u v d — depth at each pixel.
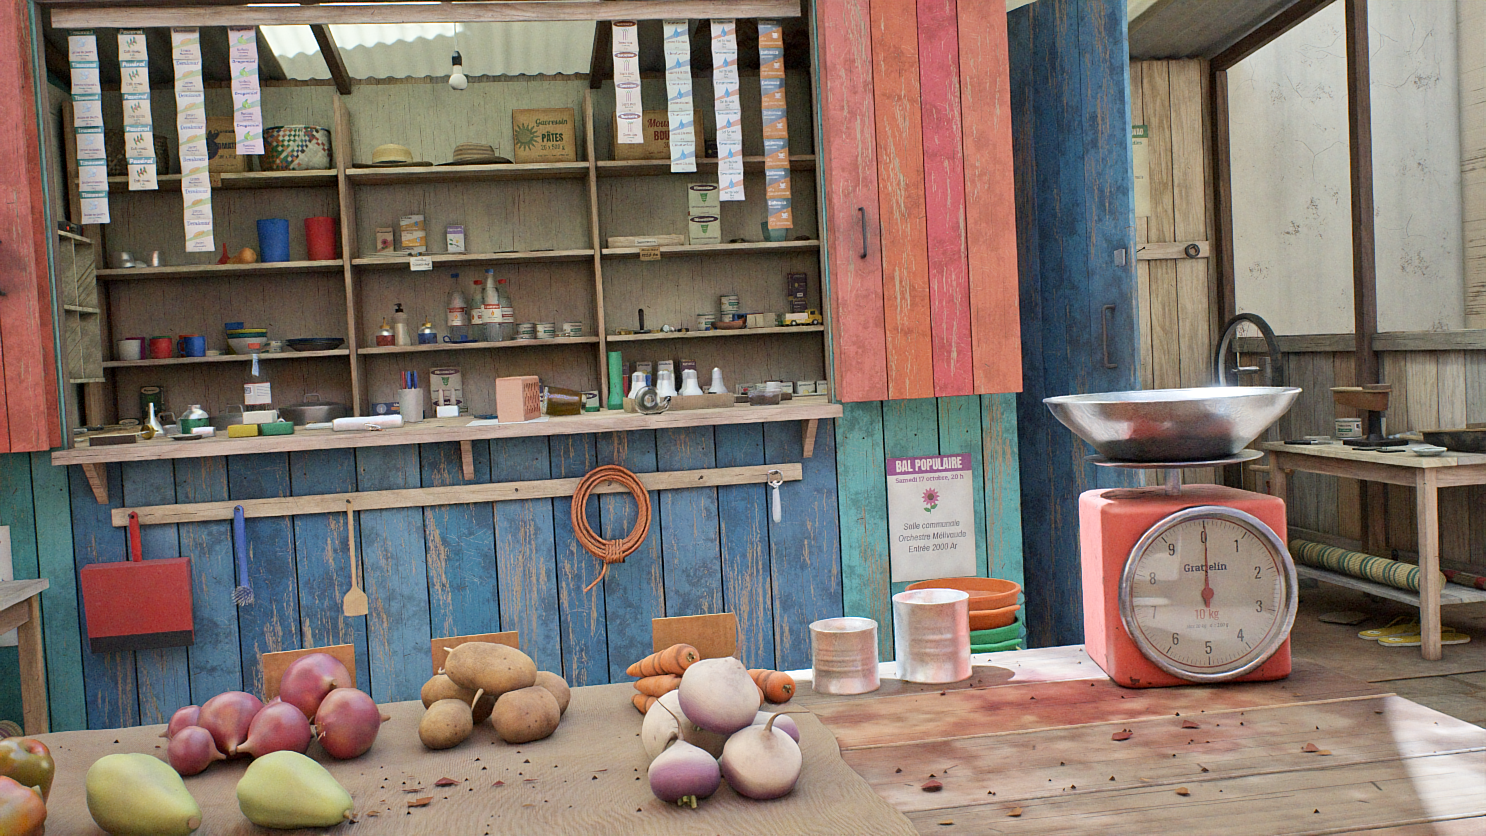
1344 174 6.187
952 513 3.738
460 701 1.209
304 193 5.434
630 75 3.661
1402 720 1.132
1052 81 3.841
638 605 3.617
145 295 5.356
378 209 5.481
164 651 3.433
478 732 1.236
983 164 3.522
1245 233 6.123
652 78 5.632
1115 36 3.595
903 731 1.175
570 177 5.561
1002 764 1.072
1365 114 4.989
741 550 3.654
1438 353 4.709
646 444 3.603
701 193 5.428
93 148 3.457
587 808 1.009
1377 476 4.332
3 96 3.150
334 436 3.359
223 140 5.115
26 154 3.178
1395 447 4.492
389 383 5.514
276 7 3.482
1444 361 4.681
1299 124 6.143
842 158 3.464
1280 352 5.279
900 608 1.350
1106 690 1.274
